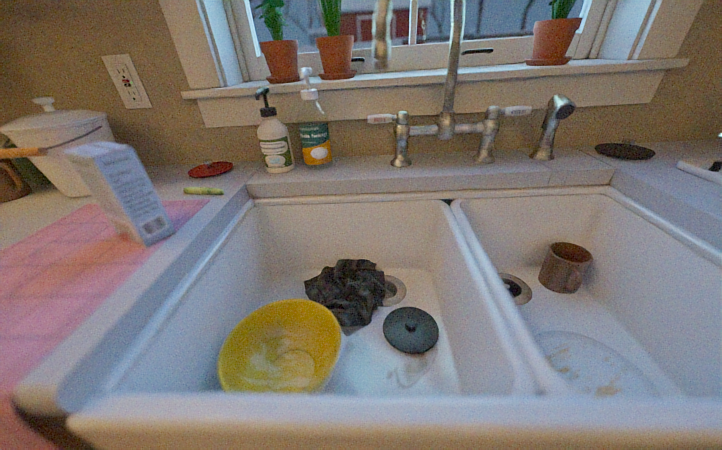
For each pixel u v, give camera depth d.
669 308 0.476
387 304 0.655
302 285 0.728
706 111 0.658
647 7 0.557
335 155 0.755
